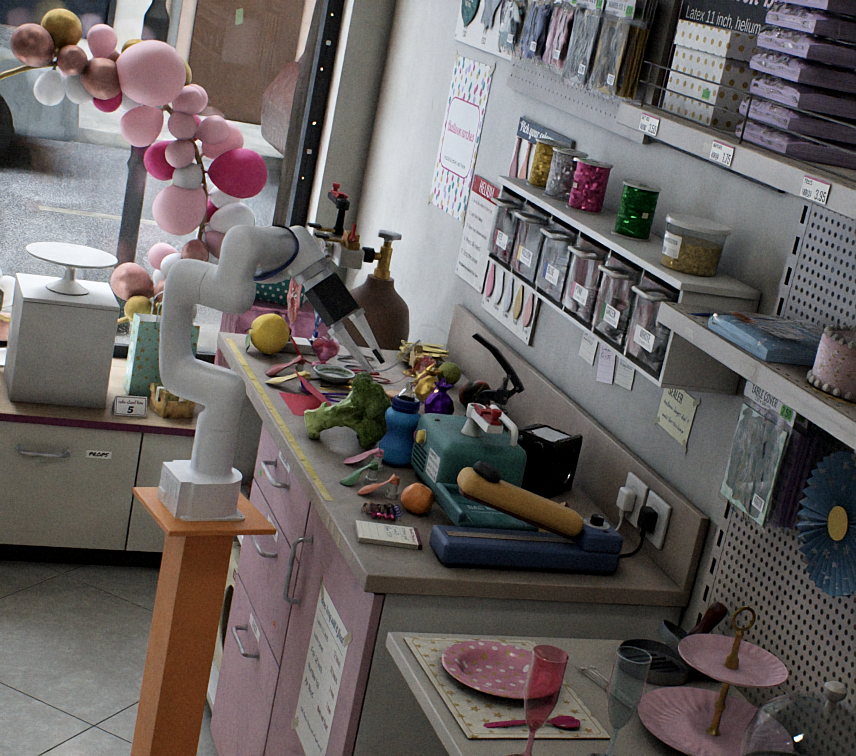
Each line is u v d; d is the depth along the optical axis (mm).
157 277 4785
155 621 3109
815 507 2222
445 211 4164
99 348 4363
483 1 4027
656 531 2856
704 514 2751
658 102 3048
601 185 3110
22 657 3910
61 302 4285
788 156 1868
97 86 4390
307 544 2967
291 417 3258
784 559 2391
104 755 3553
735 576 2517
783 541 2398
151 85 4365
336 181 4878
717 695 2377
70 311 4302
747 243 2715
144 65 4350
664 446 2923
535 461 3080
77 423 4296
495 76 3920
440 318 4126
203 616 3067
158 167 4601
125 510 4436
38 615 4145
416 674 2292
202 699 3130
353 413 3144
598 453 3128
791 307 2459
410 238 4419
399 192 4552
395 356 3904
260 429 3875
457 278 4036
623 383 3100
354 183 4900
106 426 4326
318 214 4892
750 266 2698
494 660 2378
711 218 2840
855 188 1720
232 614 3473
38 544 4382
